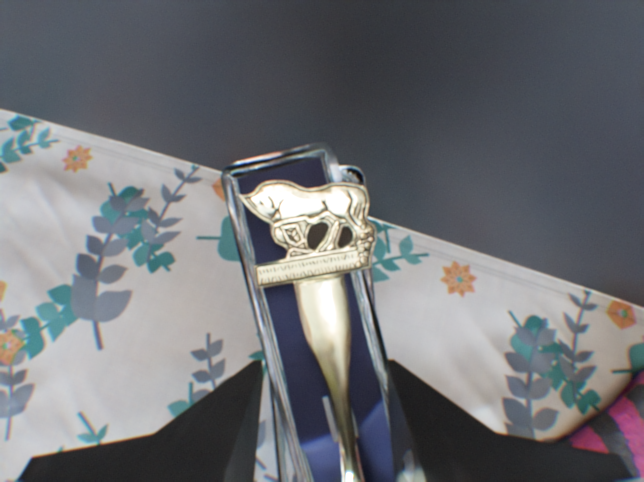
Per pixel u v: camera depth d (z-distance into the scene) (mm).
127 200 303
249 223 129
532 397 260
